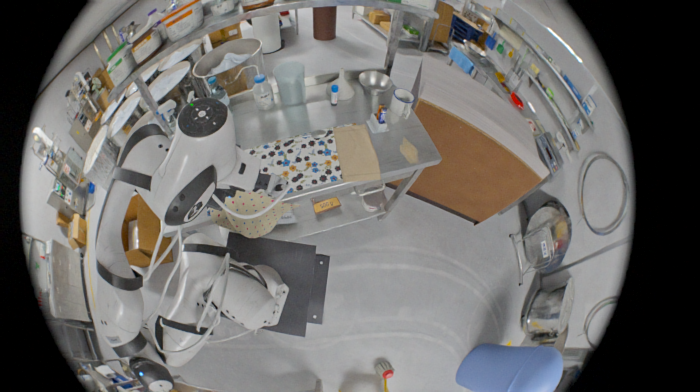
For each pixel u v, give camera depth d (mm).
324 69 2137
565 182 829
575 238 664
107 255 156
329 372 1079
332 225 1276
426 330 1186
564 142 725
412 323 1215
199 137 212
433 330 1181
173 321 278
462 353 1060
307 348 1154
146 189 199
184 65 1492
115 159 1409
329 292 1311
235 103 816
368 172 699
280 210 738
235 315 337
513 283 1253
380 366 1034
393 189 1590
